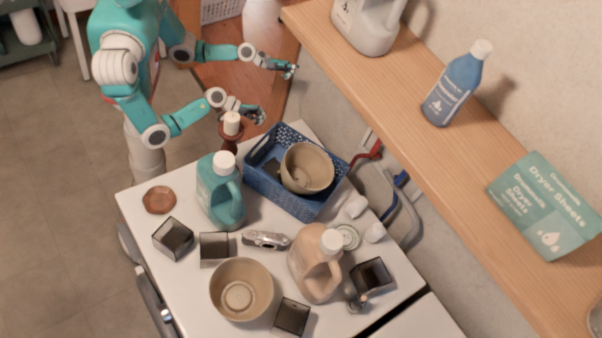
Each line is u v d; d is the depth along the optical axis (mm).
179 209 1227
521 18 803
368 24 896
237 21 3139
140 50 1019
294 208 1246
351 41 956
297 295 1164
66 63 2626
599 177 795
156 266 1128
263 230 1245
